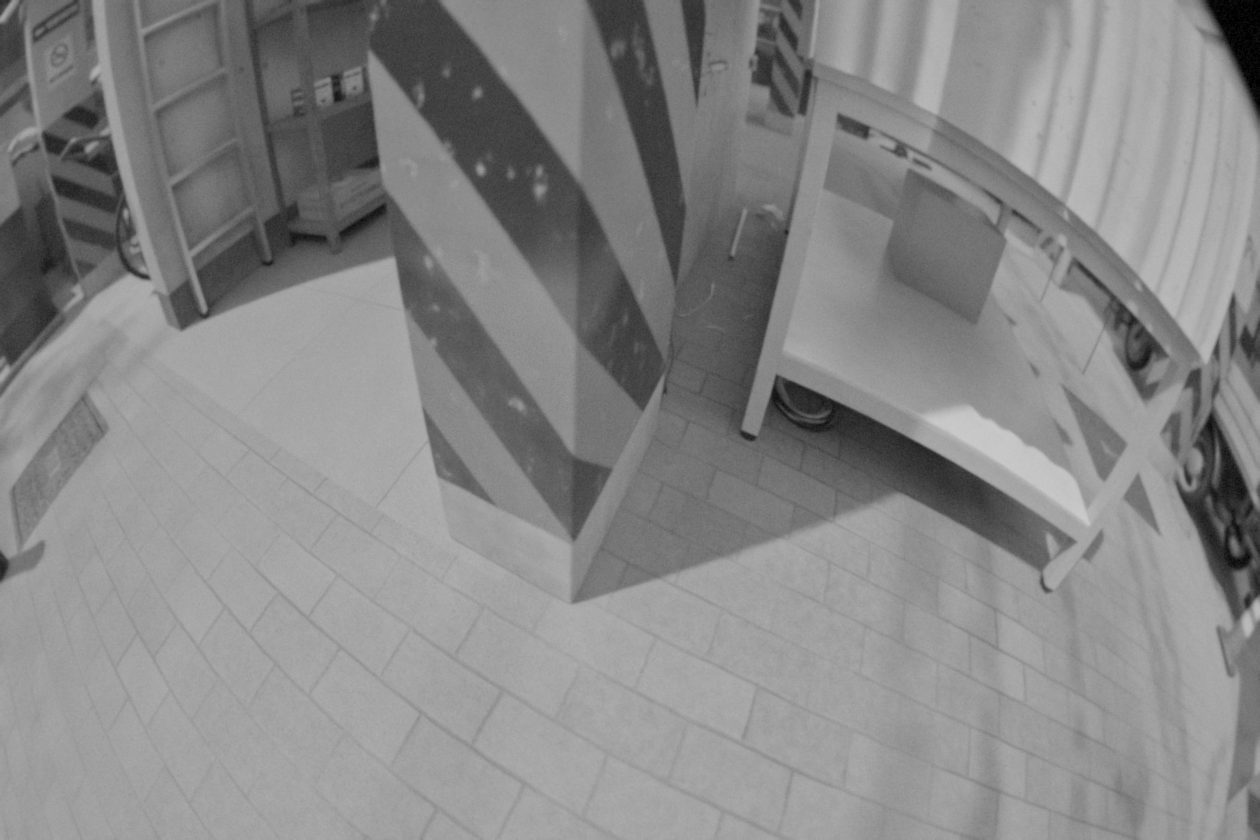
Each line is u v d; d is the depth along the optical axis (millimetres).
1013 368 1055
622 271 581
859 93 572
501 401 638
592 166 411
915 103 499
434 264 547
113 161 3522
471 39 350
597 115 383
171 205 1180
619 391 735
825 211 1569
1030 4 266
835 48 520
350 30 1606
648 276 692
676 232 767
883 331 1046
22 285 1424
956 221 1039
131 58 762
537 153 405
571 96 356
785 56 3172
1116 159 295
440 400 701
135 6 625
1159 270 314
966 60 410
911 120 548
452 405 694
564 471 661
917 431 880
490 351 593
